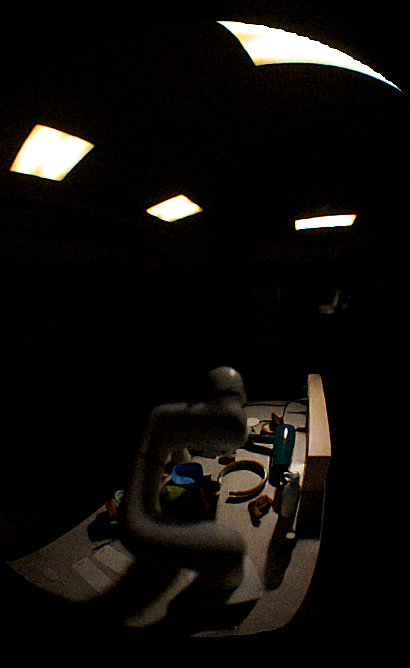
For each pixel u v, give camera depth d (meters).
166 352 2.777
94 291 1.875
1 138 0.353
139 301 2.400
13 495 0.590
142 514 0.184
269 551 0.249
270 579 0.167
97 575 0.153
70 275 1.695
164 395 2.283
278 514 0.359
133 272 2.348
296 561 0.198
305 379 2.940
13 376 1.128
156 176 1.627
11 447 0.741
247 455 0.638
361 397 2.218
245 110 0.842
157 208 2.339
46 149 0.764
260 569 0.202
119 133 0.929
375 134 0.711
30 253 1.094
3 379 1.038
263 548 0.262
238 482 0.512
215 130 1.073
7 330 1.103
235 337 4.261
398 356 1.454
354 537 0.532
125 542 0.144
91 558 0.205
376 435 1.416
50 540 0.566
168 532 0.159
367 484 0.923
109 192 1.713
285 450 0.547
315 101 0.600
